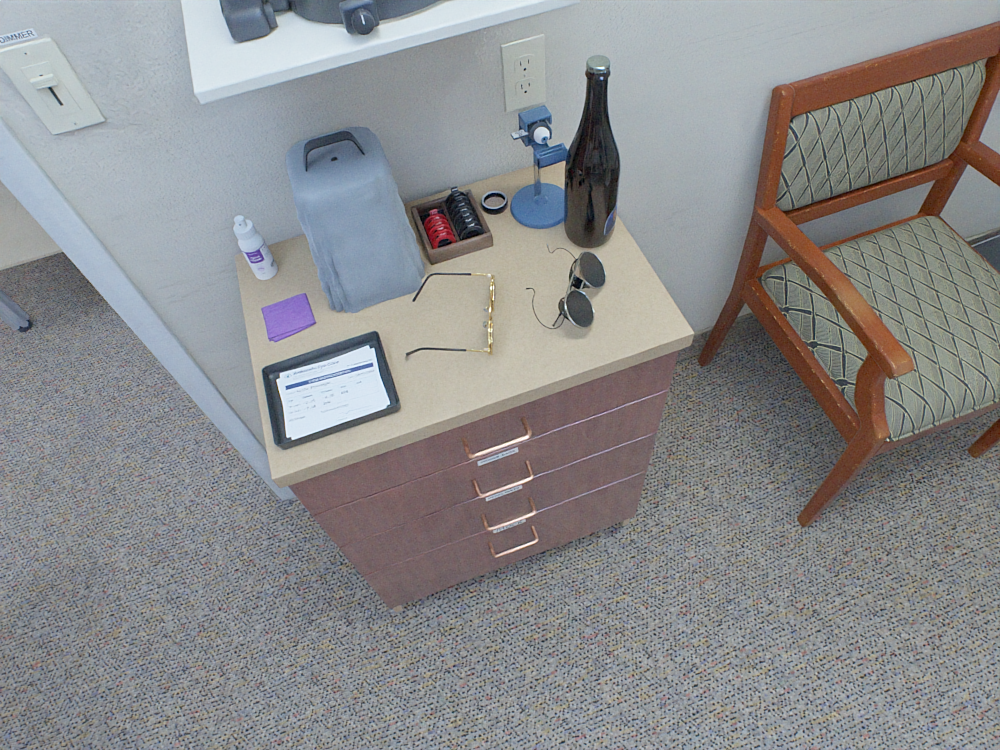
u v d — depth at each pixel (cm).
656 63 110.7
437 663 154.2
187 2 75.2
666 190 136.4
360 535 115.0
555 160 97.7
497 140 112.0
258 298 104.6
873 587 157.0
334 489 99.2
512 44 98.6
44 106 82.8
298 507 177.8
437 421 90.4
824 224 166.6
